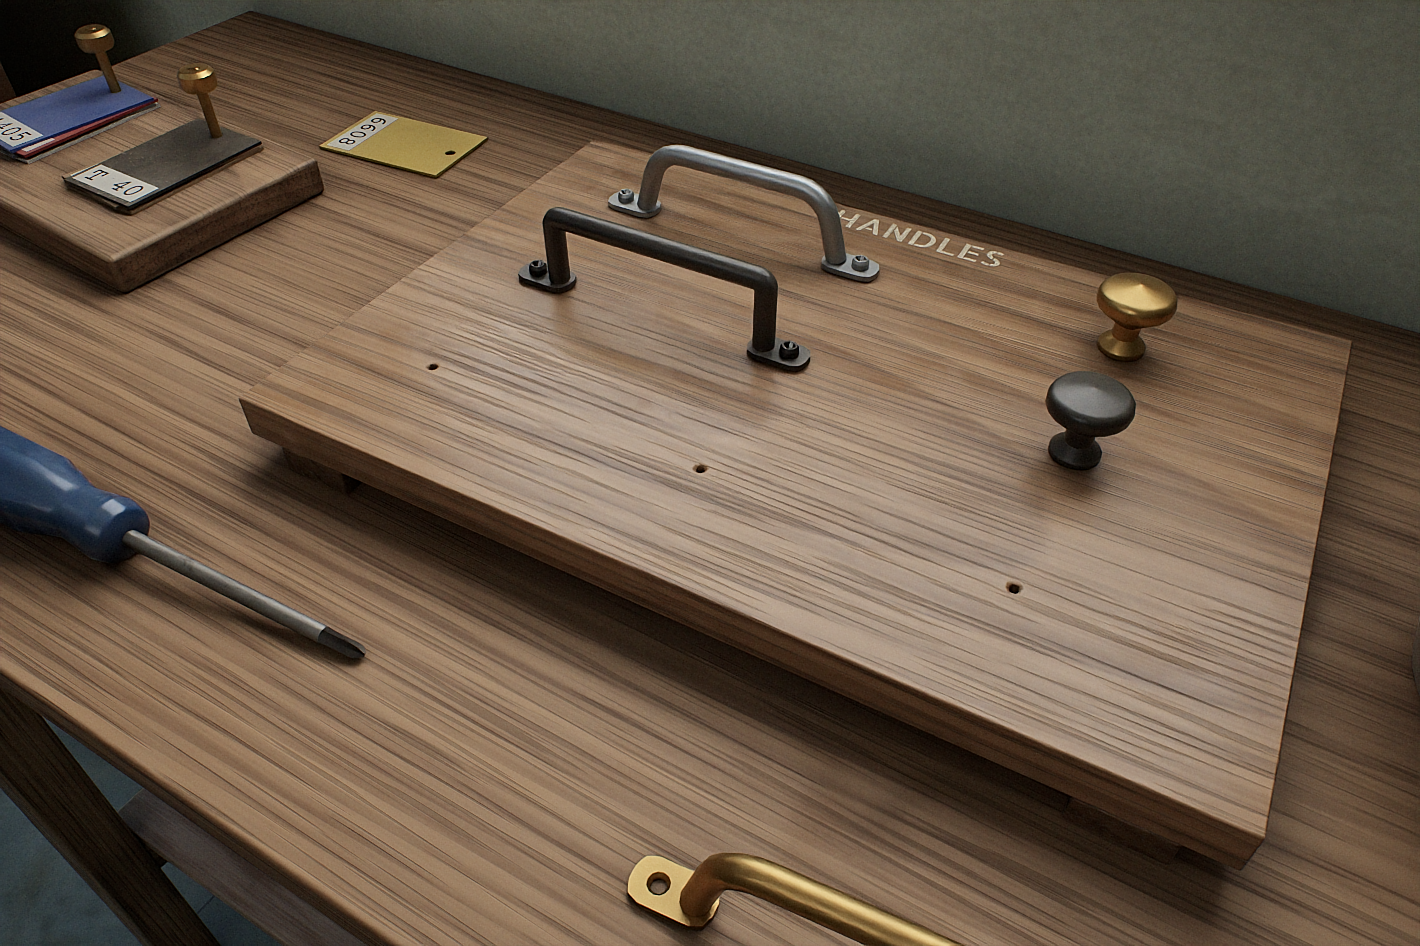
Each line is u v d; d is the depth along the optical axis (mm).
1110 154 497
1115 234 519
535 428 375
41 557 370
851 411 383
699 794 304
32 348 458
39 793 759
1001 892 284
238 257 512
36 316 476
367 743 316
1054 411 347
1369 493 395
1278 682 297
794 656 314
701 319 424
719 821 298
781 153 592
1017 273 449
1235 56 445
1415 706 327
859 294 437
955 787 306
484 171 576
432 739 317
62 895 1054
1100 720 288
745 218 482
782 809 301
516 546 355
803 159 587
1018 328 420
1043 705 291
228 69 673
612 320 423
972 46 500
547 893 283
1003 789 306
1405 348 461
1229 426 377
